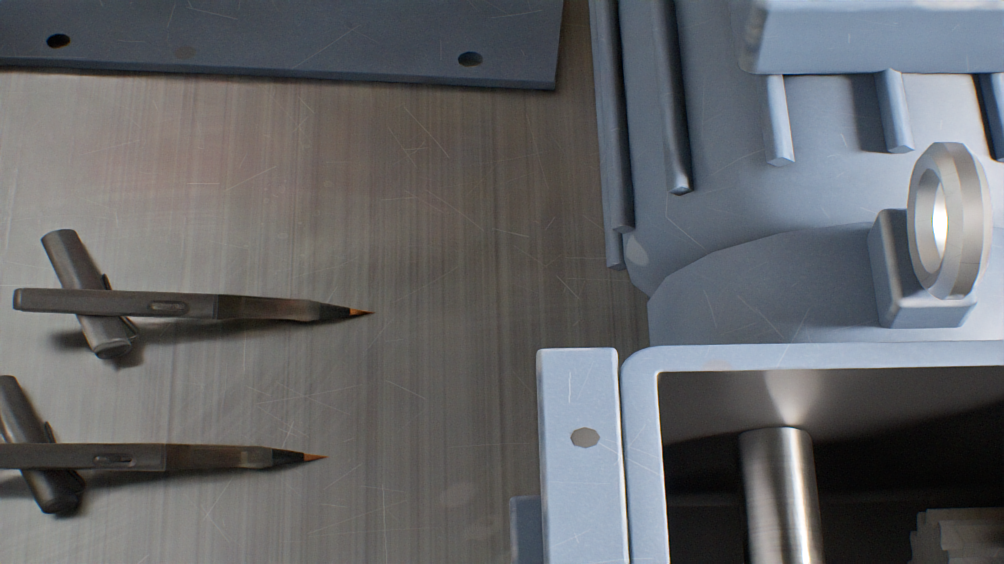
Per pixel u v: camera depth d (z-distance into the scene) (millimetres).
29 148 757
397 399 696
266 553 663
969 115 562
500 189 745
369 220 738
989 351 521
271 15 783
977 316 530
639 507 497
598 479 501
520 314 715
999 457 614
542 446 507
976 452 608
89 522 670
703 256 580
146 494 676
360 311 713
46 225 737
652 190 594
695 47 599
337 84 773
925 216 510
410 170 750
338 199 743
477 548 664
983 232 467
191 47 775
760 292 549
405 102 768
